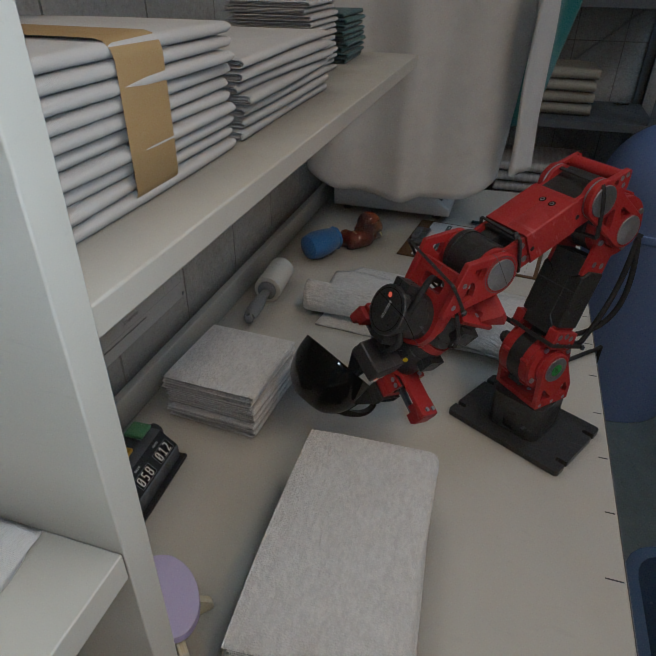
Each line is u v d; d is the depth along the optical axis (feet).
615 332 6.635
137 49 1.143
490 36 3.751
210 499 2.432
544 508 2.403
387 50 3.958
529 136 3.974
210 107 1.509
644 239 5.994
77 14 2.167
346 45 2.913
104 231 1.139
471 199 5.494
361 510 1.908
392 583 1.684
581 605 2.043
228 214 1.302
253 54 1.663
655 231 5.922
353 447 2.170
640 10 7.765
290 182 4.673
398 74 2.856
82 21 1.396
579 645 1.924
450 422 2.846
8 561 0.848
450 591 2.085
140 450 2.445
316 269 4.237
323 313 3.712
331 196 5.539
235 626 1.590
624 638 1.944
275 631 1.573
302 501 1.944
